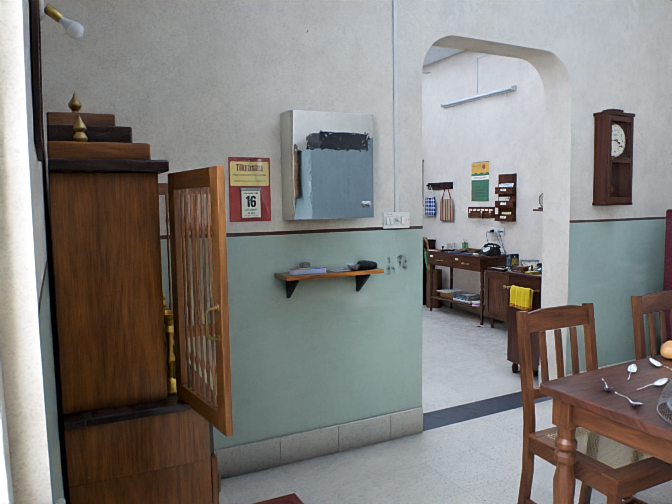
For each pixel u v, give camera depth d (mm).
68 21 1846
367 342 3051
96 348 1620
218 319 1416
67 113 1727
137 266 1656
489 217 6358
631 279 4033
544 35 3475
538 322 2162
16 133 754
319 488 2625
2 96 743
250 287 2727
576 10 3588
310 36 2771
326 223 2887
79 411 1611
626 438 1570
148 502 1670
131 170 1588
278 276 2725
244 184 2672
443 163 7082
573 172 3677
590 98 3702
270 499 2529
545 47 3486
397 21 2989
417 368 3217
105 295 1621
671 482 2590
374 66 2946
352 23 2869
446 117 6976
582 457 1896
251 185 2688
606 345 3960
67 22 1844
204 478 1745
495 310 5763
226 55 2590
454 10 3151
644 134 3985
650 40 3947
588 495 2323
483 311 6537
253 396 2776
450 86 6872
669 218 3831
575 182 3693
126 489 1638
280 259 2787
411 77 3054
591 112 3716
